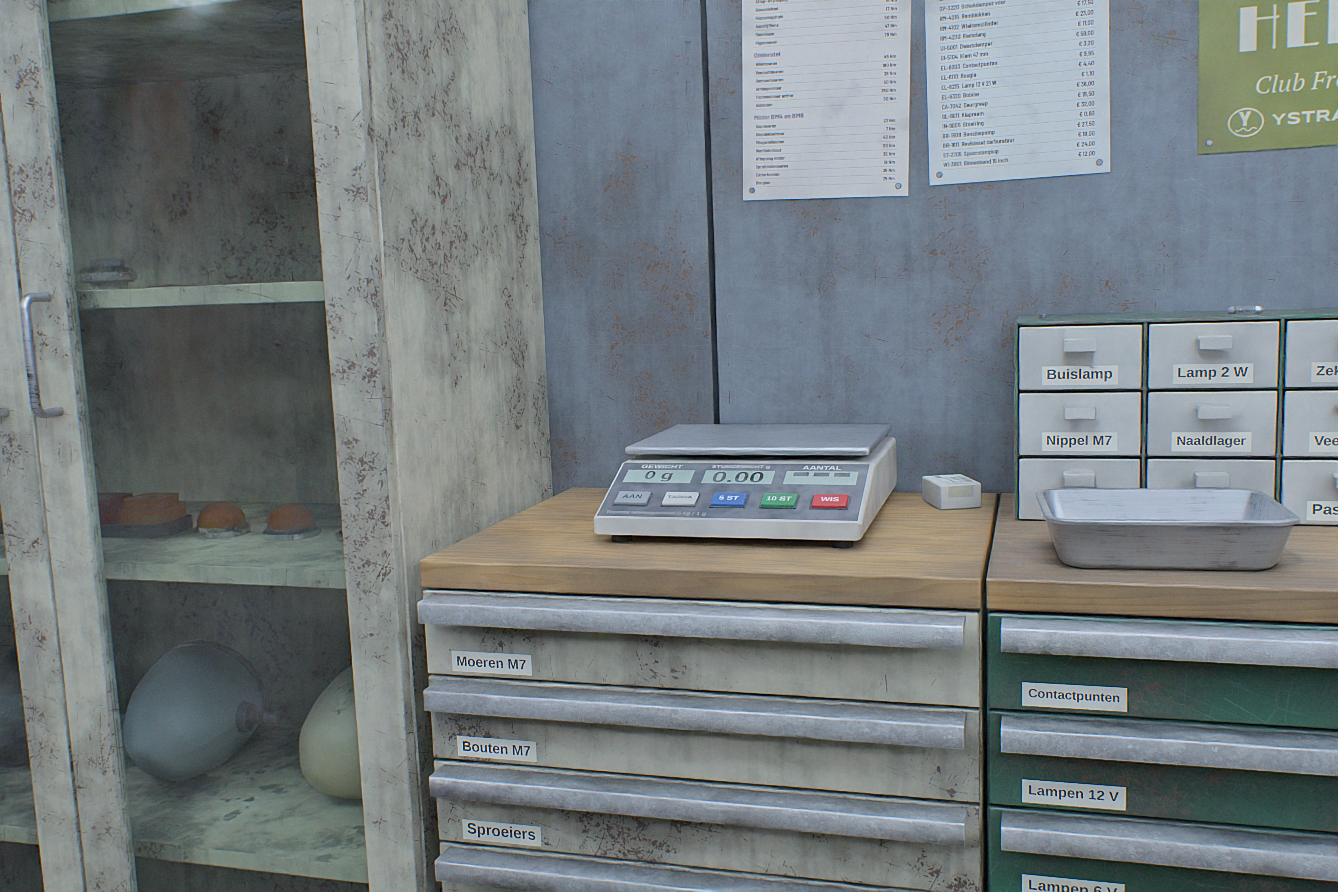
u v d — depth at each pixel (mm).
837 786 1193
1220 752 1054
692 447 1393
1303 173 1406
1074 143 1469
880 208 1546
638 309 1655
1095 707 1112
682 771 1237
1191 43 1420
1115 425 1325
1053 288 1501
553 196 1666
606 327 1671
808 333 1594
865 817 1153
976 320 1532
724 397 1636
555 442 1716
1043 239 1496
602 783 1249
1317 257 1414
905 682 1159
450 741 1309
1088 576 1117
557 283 1682
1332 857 1041
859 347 1578
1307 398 1268
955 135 1506
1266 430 1283
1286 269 1425
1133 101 1446
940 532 1326
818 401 1603
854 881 1201
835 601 1167
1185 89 1428
